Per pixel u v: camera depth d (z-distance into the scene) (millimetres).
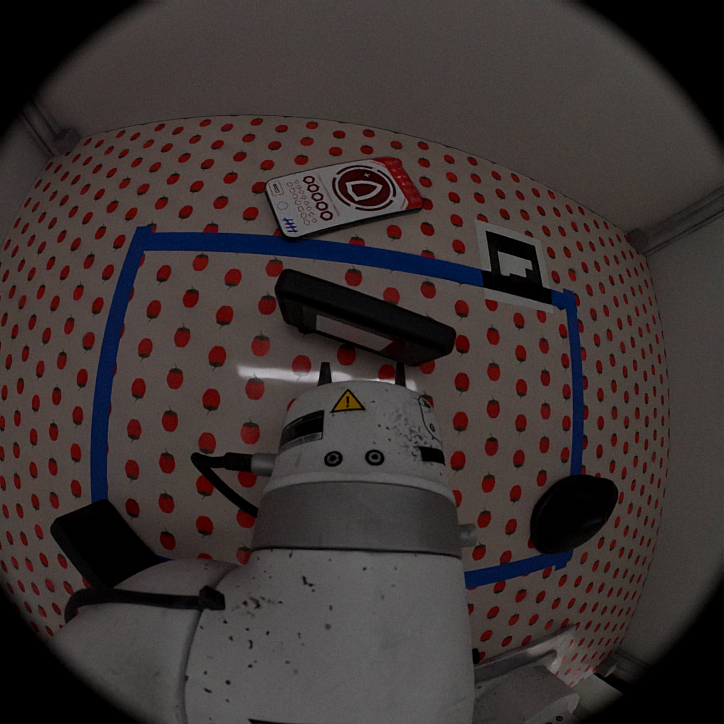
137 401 191
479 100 220
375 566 62
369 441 104
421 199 259
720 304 211
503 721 120
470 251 267
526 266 279
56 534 102
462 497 223
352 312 162
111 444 180
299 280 160
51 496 155
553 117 211
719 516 163
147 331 202
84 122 192
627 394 283
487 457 233
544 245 292
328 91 232
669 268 307
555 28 107
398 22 145
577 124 206
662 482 280
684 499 237
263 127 257
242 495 195
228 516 190
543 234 296
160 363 200
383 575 61
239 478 197
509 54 154
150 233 215
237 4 115
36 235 187
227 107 241
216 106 237
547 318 272
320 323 191
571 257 300
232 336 215
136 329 200
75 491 164
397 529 71
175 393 199
